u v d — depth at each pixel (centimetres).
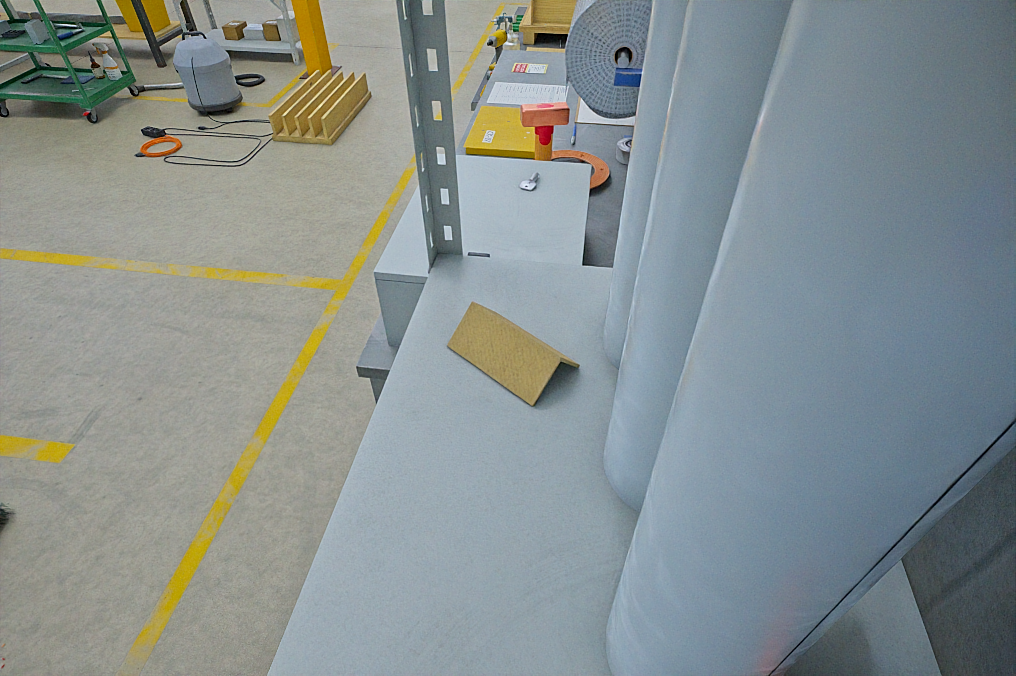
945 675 43.8
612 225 160.5
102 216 310.5
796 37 13.1
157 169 347.9
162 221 307.1
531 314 64.5
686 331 33.4
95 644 157.3
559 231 122.7
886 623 41.0
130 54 492.2
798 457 17.0
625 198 48.8
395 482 49.1
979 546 41.6
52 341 241.7
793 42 13.2
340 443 204.9
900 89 10.8
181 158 357.9
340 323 249.9
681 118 27.8
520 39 367.3
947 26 9.9
